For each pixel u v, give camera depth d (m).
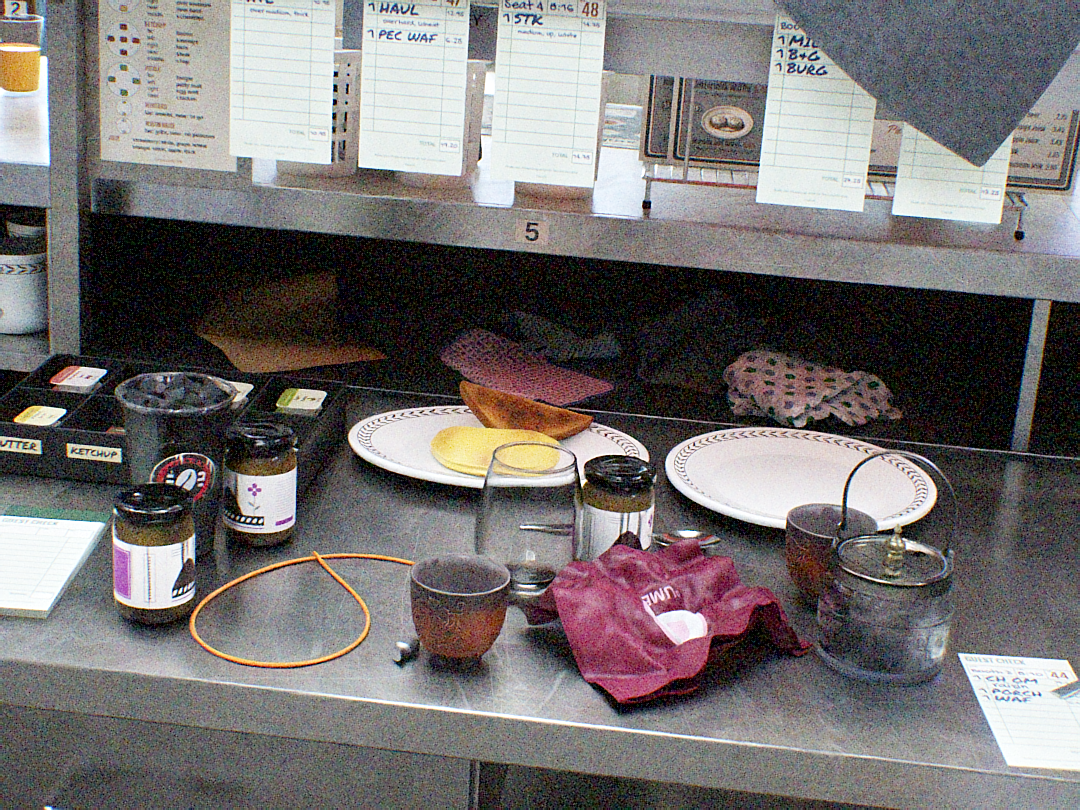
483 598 1.326
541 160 1.498
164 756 1.355
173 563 1.378
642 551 1.503
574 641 1.358
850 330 2.255
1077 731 1.328
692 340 2.099
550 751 1.302
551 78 1.475
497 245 1.881
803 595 1.512
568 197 1.920
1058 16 1.386
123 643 1.364
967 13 1.391
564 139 1.490
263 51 1.496
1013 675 1.407
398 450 1.746
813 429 1.917
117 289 2.138
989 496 1.767
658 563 1.480
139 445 1.467
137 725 1.350
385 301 2.265
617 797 2.077
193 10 1.782
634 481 1.482
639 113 2.423
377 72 1.490
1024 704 1.363
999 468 1.842
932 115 1.422
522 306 2.283
